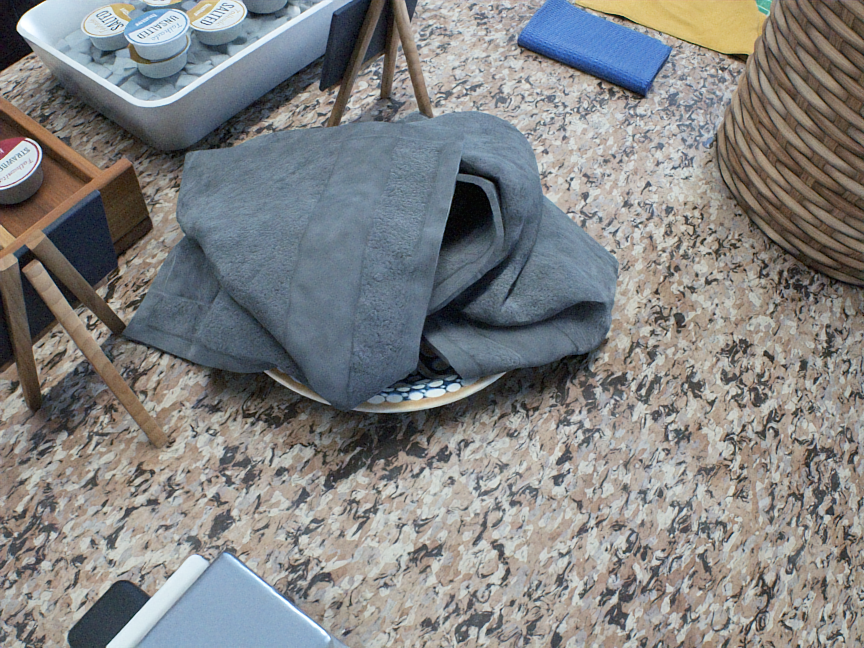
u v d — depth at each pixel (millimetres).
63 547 335
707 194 514
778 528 370
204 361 356
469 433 391
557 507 371
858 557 362
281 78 534
